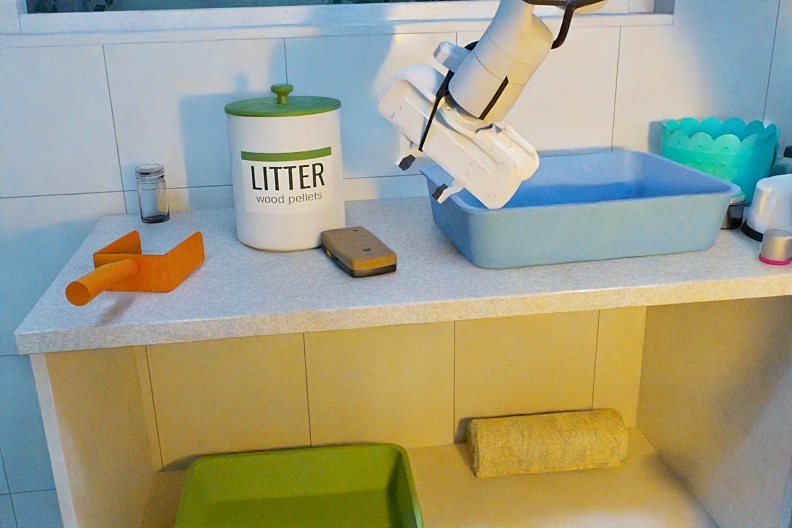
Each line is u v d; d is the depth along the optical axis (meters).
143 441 1.479
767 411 1.189
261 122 1.077
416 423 1.595
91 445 1.117
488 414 1.610
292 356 1.508
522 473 1.487
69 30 1.336
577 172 1.310
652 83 1.419
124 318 0.923
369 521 1.384
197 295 0.987
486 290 0.977
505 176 0.883
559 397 1.619
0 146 1.308
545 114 1.412
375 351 1.528
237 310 0.937
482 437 1.468
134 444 1.399
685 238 1.075
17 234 1.361
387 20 1.399
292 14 1.374
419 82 0.884
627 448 1.586
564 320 1.559
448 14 1.409
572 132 1.431
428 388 1.571
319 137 1.103
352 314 0.939
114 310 0.947
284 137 1.082
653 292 0.983
